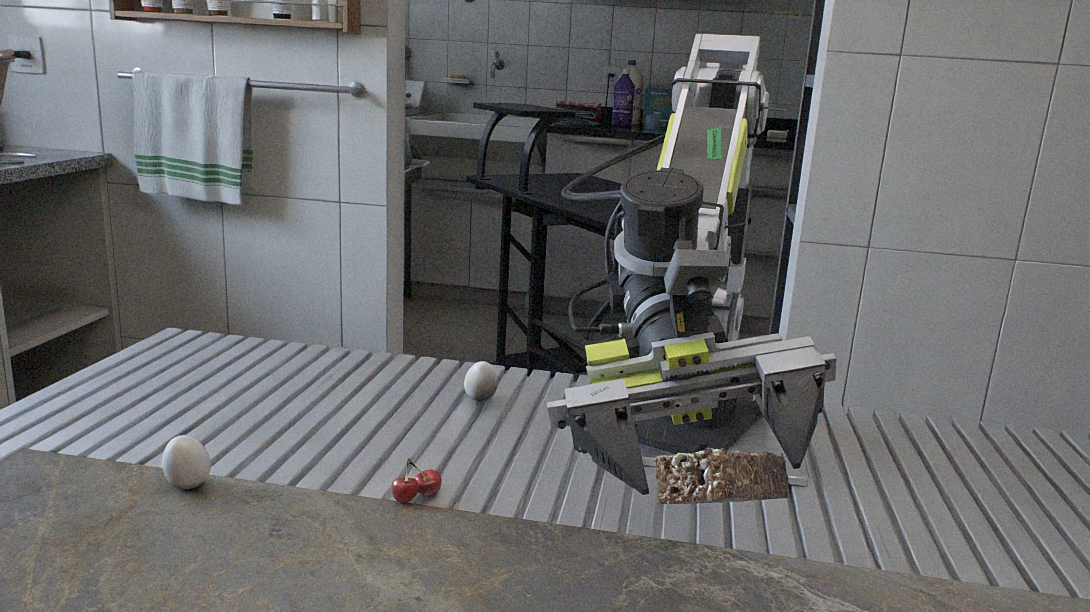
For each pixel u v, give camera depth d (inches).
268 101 76.75
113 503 31.13
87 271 83.72
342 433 38.39
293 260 80.65
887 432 41.48
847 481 37.04
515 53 162.48
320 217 79.02
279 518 30.79
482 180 112.13
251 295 82.36
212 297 83.10
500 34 161.96
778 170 140.95
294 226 79.68
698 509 33.25
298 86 73.16
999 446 40.72
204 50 76.40
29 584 26.33
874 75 68.16
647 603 27.18
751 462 20.80
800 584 28.67
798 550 31.63
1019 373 72.79
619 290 27.07
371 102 75.28
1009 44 66.02
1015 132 67.69
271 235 80.30
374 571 28.01
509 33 161.64
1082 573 30.37
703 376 23.06
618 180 145.60
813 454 38.70
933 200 70.06
